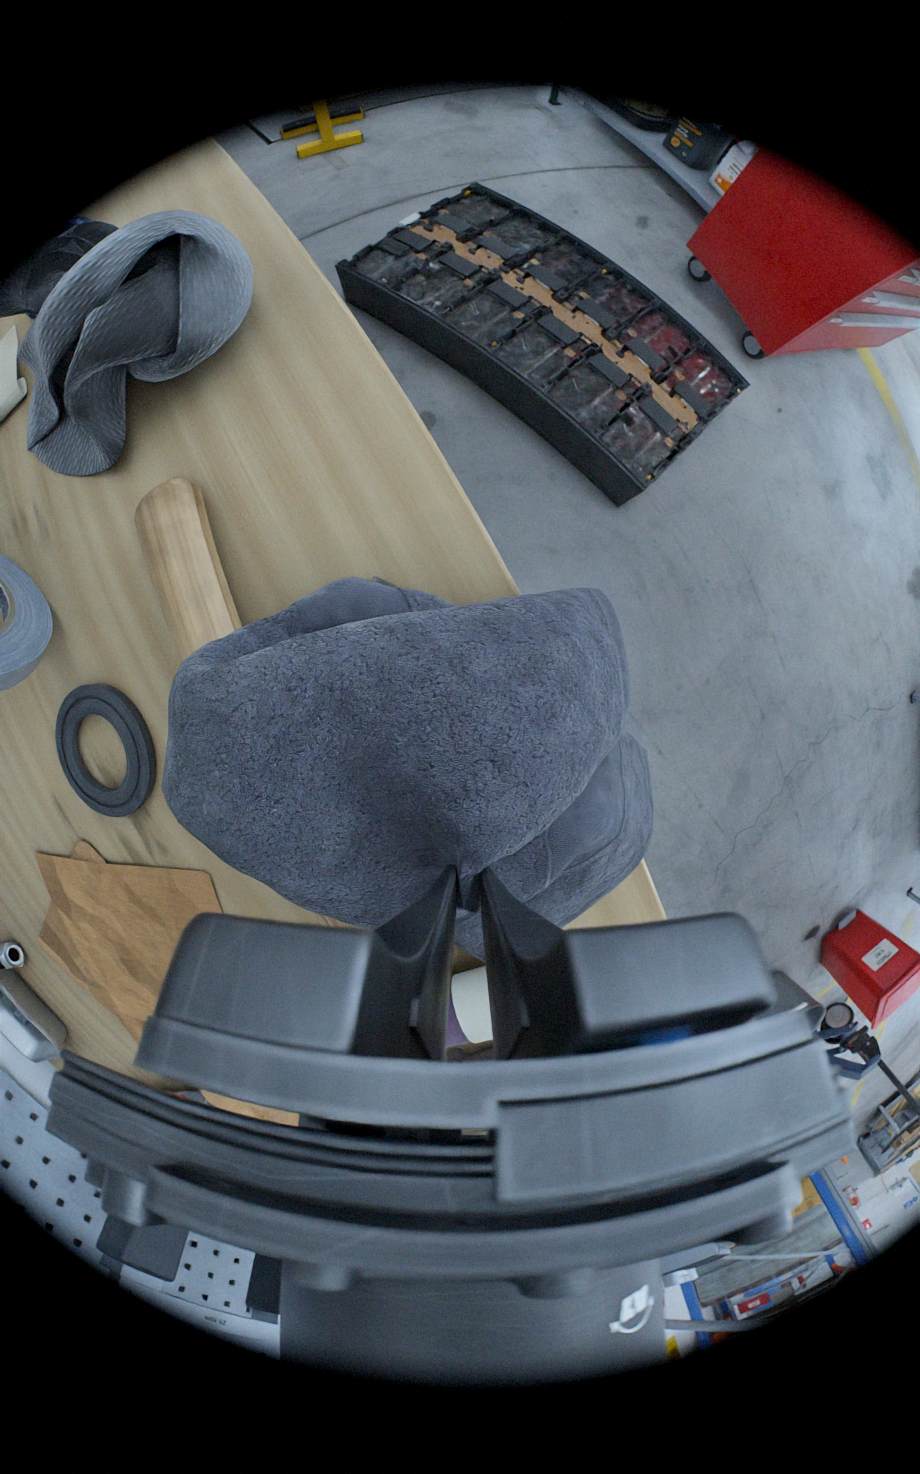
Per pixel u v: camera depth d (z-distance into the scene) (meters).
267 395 0.137
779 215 0.339
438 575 0.164
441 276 0.652
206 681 0.111
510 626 0.137
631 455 0.804
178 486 0.127
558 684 0.138
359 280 0.635
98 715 0.168
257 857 0.130
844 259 0.318
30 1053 0.220
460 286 0.665
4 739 0.165
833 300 0.431
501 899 0.103
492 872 0.130
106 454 0.123
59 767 0.172
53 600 0.150
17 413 0.113
